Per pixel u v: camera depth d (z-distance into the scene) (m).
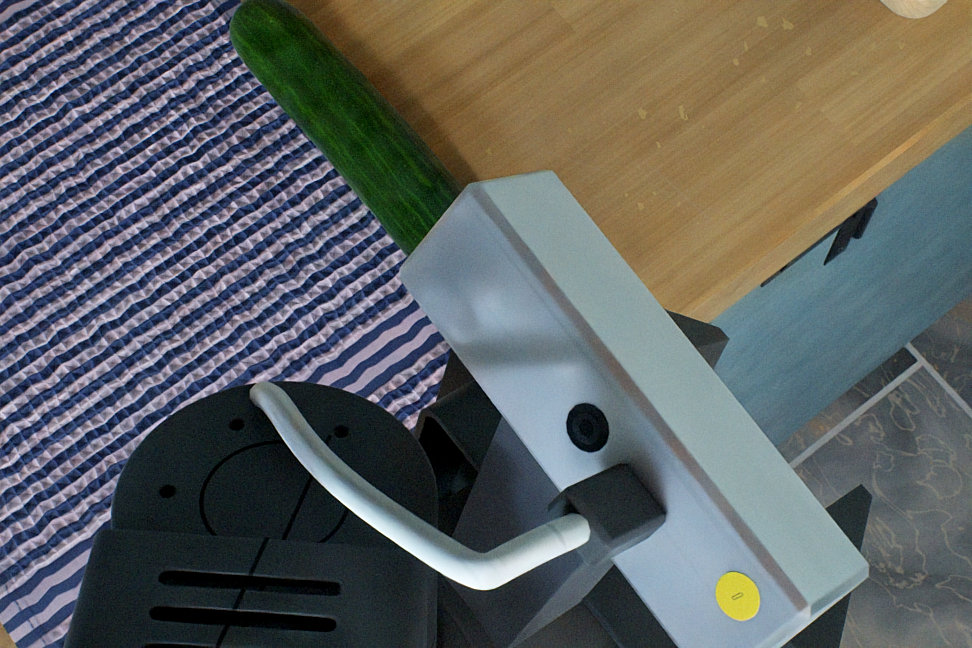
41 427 0.726
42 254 0.755
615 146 0.779
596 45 0.798
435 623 0.318
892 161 0.783
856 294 1.247
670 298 0.752
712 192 0.771
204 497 0.297
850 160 0.777
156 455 0.303
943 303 1.574
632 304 0.287
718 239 0.763
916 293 1.425
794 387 1.390
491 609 0.340
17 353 0.738
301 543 0.280
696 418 0.276
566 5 0.806
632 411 0.272
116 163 0.771
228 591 0.273
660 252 0.760
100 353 0.738
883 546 1.653
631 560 0.277
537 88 0.790
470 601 0.348
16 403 0.730
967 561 1.648
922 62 0.796
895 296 1.367
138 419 0.728
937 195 1.158
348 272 0.753
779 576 0.262
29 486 0.717
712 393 0.284
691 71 0.793
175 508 0.295
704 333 0.420
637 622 0.352
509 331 0.283
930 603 1.633
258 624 0.279
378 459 0.304
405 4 0.805
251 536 0.291
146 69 0.788
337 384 0.734
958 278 1.514
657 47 0.798
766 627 0.265
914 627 1.624
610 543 0.258
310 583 0.276
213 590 0.273
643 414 0.271
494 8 0.805
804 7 0.806
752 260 0.760
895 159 0.784
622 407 0.273
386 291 0.750
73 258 0.754
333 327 0.743
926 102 0.788
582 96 0.788
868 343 1.465
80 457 0.721
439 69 0.793
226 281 0.751
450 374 0.397
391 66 0.793
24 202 0.764
